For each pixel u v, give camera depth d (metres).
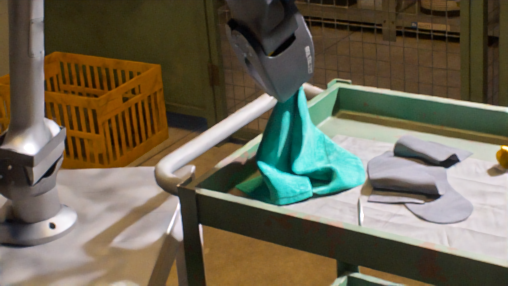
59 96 3.335
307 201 1.282
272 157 1.313
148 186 1.468
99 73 3.792
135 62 3.582
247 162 1.359
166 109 3.638
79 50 3.811
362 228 1.122
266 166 1.308
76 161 3.404
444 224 1.196
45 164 1.318
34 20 1.244
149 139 3.529
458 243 1.152
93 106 3.269
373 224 1.211
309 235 1.162
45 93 3.365
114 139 3.358
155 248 1.291
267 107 1.518
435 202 1.243
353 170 1.346
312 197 1.291
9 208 1.372
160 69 3.536
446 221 1.198
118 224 1.362
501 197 1.250
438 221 1.200
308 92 1.565
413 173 1.289
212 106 3.498
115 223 1.366
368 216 1.231
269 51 1.230
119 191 1.460
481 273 1.045
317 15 4.664
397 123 1.503
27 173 1.284
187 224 1.267
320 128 1.508
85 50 3.792
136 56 3.650
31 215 1.331
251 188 1.328
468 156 1.374
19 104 1.282
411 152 1.347
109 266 1.257
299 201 1.284
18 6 1.231
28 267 1.271
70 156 3.412
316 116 1.508
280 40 1.235
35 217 1.333
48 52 3.915
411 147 1.350
